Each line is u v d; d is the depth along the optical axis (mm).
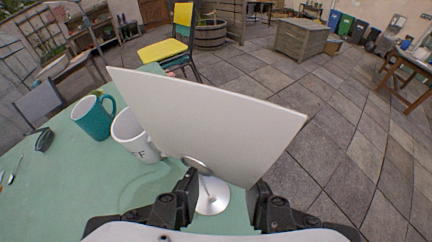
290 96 1400
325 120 1163
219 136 54
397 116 1080
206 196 204
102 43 2873
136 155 216
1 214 130
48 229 143
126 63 2242
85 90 1842
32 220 145
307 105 1304
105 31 2729
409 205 465
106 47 3224
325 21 3989
